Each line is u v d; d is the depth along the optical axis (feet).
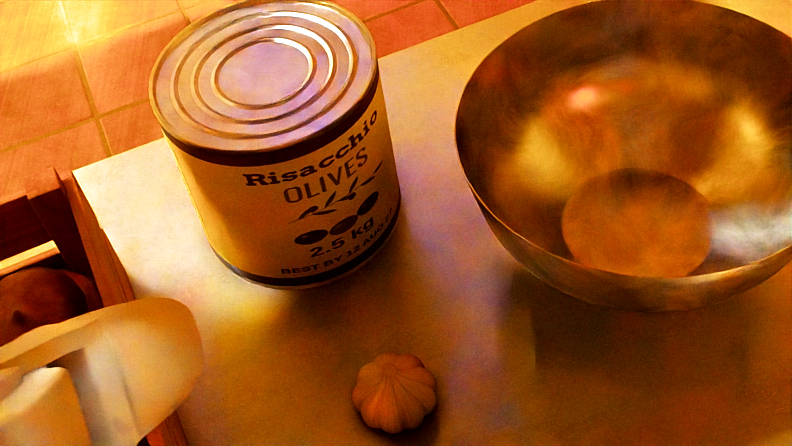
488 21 3.052
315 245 2.367
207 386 2.334
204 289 2.515
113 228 2.678
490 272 2.455
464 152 2.290
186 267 2.567
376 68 2.259
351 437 2.211
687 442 2.120
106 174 2.810
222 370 2.358
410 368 2.178
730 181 2.477
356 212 2.365
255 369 2.350
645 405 2.185
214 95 2.246
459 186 2.642
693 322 2.304
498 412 2.212
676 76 2.561
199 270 2.556
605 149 2.601
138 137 4.093
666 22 2.494
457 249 2.511
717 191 2.492
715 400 2.175
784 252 1.962
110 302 2.020
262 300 2.475
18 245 2.327
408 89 2.899
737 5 2.978
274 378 2.329
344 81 2.228
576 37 2.521
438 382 2.276
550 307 2.372
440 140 2.756
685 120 2.565
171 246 2.617
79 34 4.564
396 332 2.373
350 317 2.415
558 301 2.380
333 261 2.432
